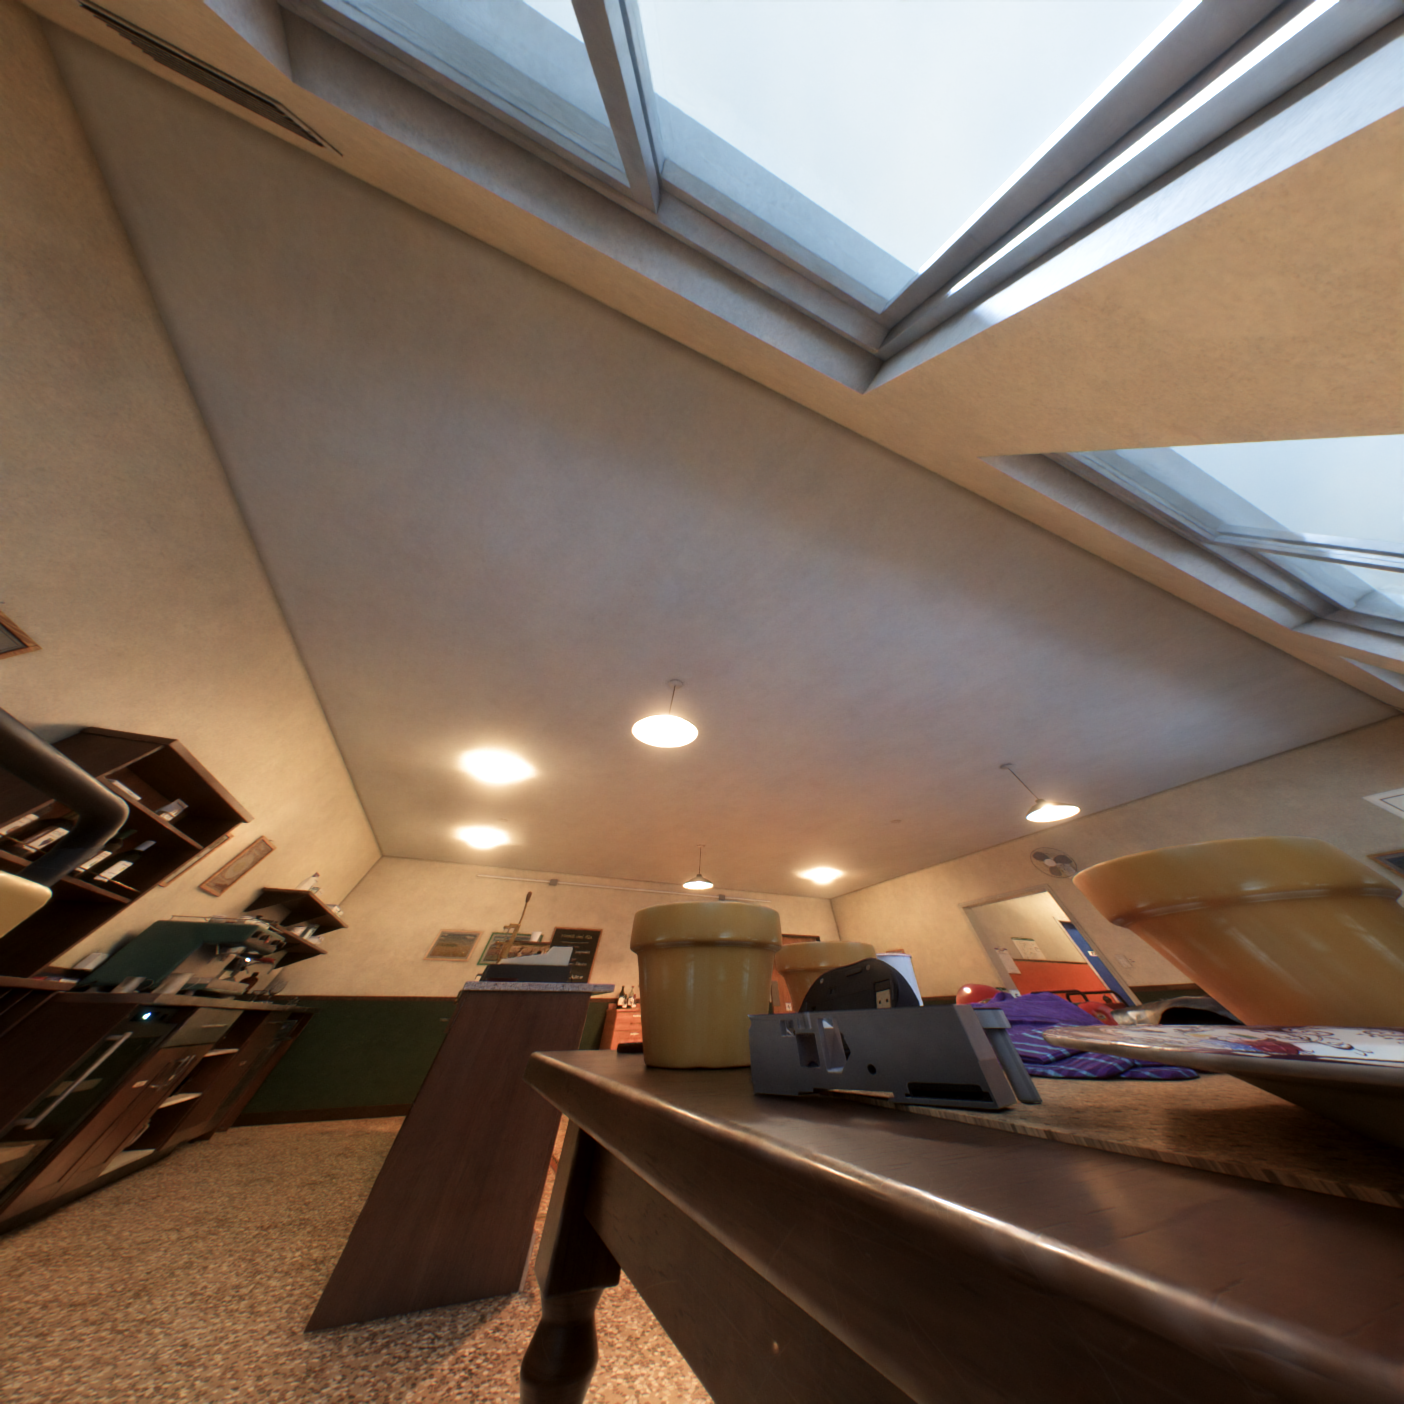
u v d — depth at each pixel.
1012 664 2.379
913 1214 0.073
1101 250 0.384
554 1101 0.281
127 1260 1.358
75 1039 1.456
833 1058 0.169
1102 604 2.036
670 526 1.702
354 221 1.049
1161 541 1.317
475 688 2.525
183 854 1.919
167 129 0.940
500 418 1.394
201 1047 2.100
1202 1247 0.056
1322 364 0.376
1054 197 0.450
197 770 1.706
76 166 0.952
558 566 1.849
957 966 4.654
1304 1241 0.058
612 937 5.205
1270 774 3.197
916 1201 0.074
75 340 1.065
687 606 2.032
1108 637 2.213
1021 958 4.771
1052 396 0.633
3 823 1.195
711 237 0.781
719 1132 0.125
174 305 1.170
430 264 1.109
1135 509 1.233
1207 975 0.221
